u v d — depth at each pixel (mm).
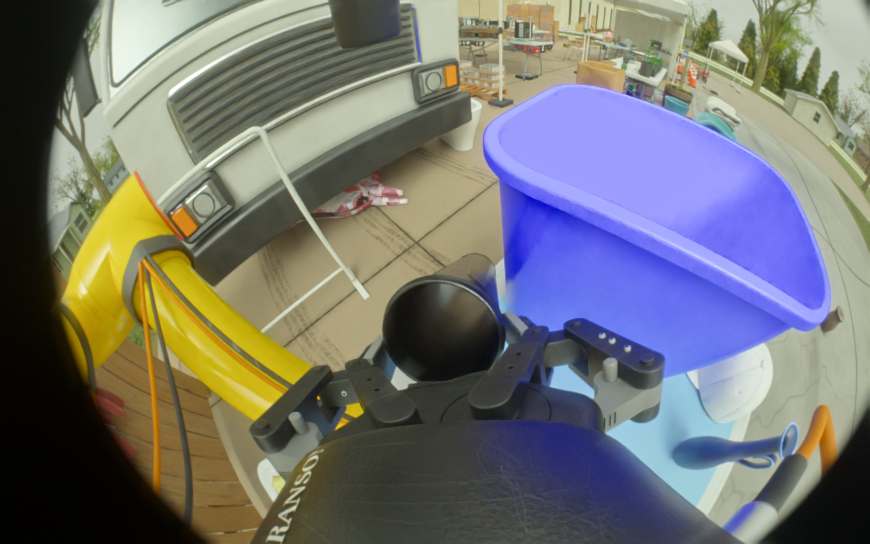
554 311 253
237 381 99
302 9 648
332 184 1176
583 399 51
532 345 83
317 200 1138
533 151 276
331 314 1148
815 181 2055
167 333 69
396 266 1399
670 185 294
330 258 1432
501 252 1461
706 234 282
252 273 1293
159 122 342
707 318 119
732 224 237
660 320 154
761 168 179
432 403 62
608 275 164
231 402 89
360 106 1173
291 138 947
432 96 1467
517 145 238
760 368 180
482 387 58
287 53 722
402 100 1364
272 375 110
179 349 73
